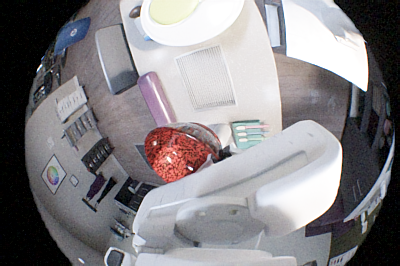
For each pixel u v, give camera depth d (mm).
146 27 220
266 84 371
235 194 84
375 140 300
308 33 231
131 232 2291
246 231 77
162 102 473
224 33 307
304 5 151
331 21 115
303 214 56
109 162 2750
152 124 1728
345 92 701
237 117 474
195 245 89
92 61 1298
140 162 2500
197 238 87
